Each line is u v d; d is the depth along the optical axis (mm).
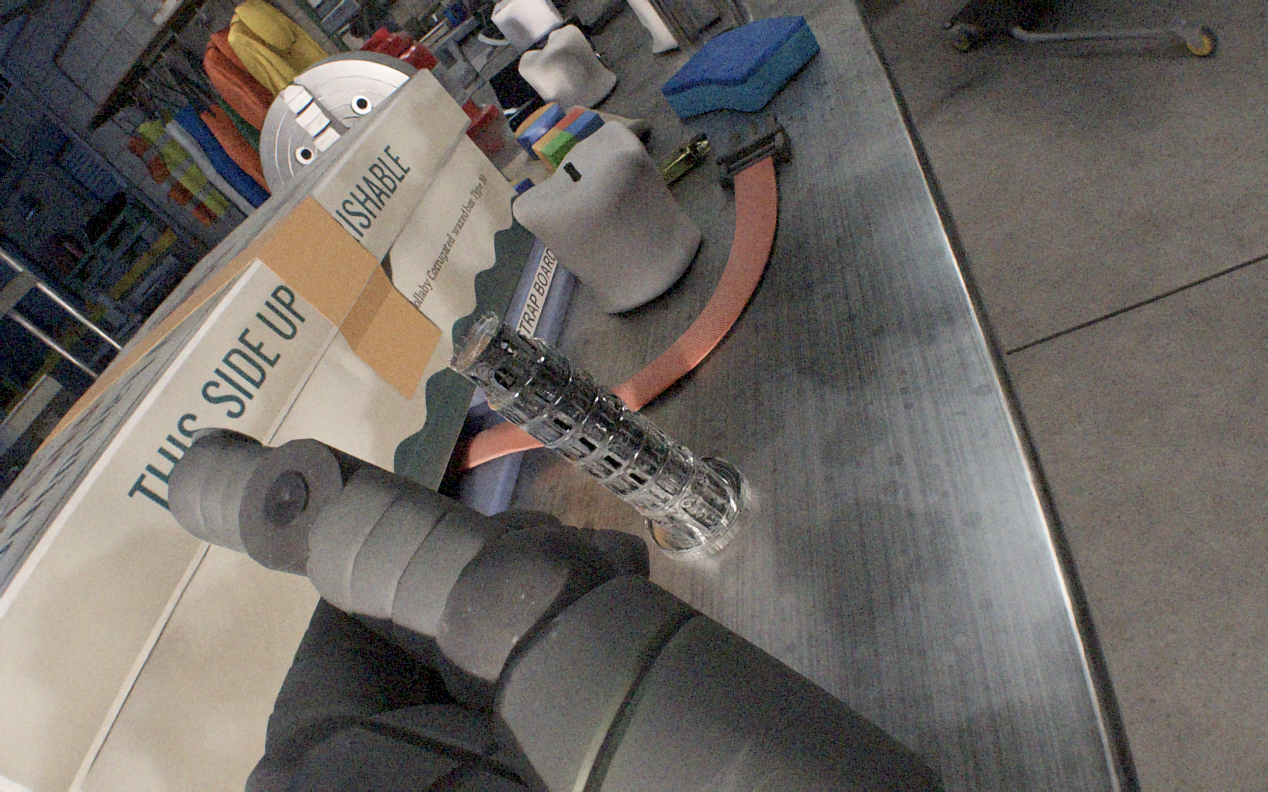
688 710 58
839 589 200
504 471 332
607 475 225
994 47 2040
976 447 202
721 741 56
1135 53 1634
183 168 3804
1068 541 174
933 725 161
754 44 460
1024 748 146
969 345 228
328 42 3624
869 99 376
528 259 450
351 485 85
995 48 2033
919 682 169
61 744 167
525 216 352
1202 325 1102
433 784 60
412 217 372
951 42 2213
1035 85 1798
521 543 75
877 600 190
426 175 384
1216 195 1237
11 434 1868
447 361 355
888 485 212
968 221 1619
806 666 190
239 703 216
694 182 441
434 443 328
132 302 5041
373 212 340
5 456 1959
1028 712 150
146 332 419
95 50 3740
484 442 350
